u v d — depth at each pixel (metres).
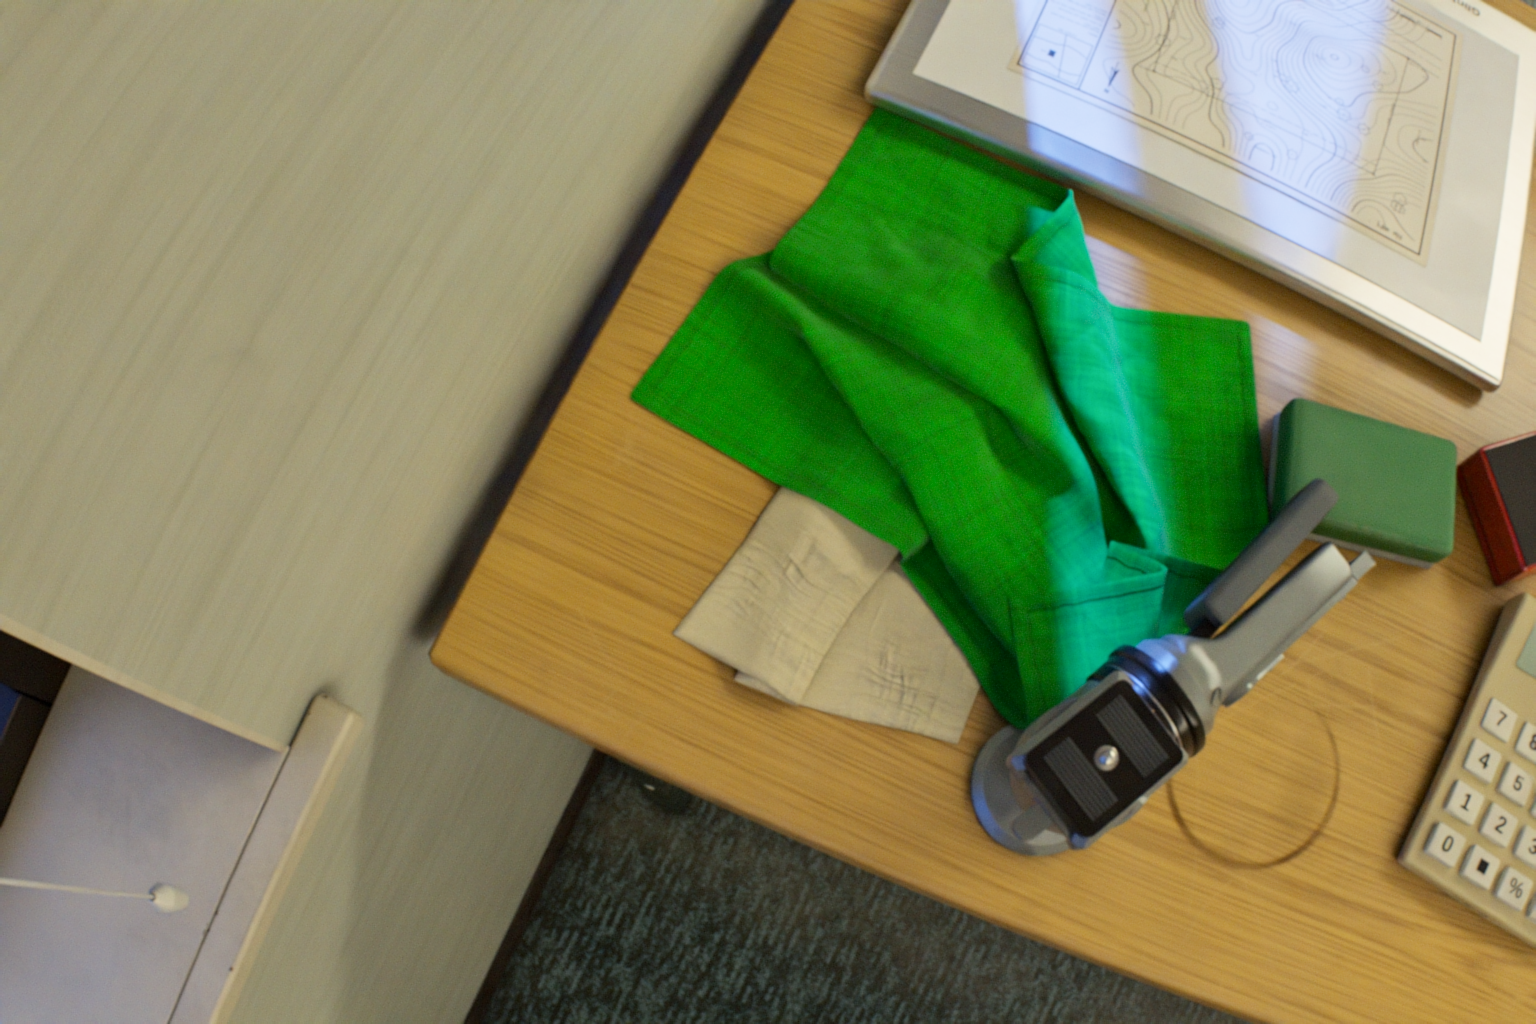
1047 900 0.619
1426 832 0.618
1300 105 0.735
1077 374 0.671
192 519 0.405
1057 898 0.619
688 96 0.734
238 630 0.471
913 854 0.624
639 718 0.640
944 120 0.724
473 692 0.845
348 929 0.771
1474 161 0.732
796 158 0.734
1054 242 0.704
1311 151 0.725
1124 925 0.616
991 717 0.645
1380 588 0.670
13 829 0.542
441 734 0.811
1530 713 0.635
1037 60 0.735
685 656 0.650
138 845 0.545
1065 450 0.667
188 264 0.342
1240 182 0.716
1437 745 0.645
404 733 0.733
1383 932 0.615
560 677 0.645
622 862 1.487
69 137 0.264
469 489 0.673
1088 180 0.715
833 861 1.495
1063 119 0.723
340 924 0.750
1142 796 0.516
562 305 0.690
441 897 0.992
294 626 0.523
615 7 0.564
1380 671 0.656
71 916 0.532
